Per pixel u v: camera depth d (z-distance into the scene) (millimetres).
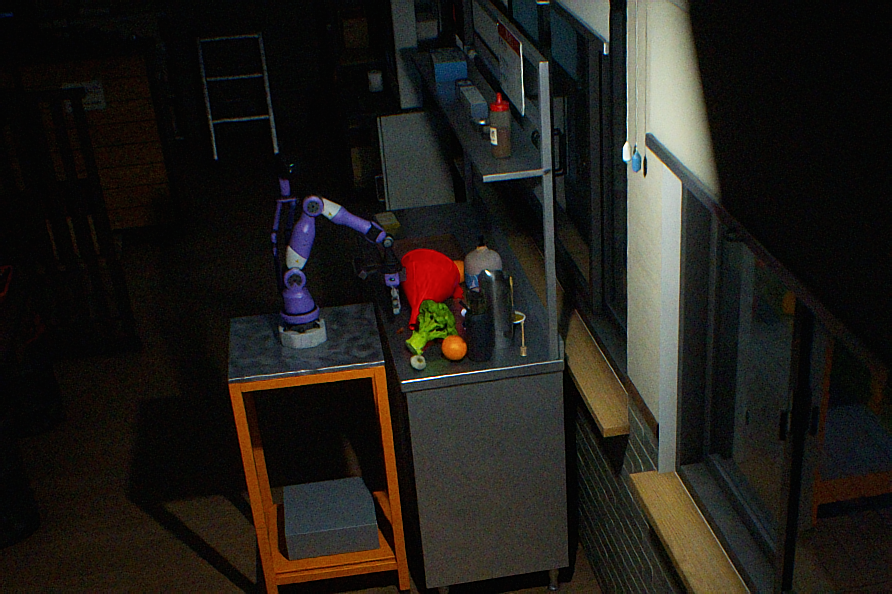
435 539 4166
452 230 4872
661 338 3203
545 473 4112
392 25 5661
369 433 5388
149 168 7202
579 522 4583
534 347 3982
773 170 2217
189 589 4515
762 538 2994
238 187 8184
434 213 5039
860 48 1838
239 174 8406
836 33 1906
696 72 2529
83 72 6875
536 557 4279
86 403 5764
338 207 3888
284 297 3997
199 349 6176
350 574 4337
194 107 9074
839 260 2008
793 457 2625
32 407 5474
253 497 4120
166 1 8680
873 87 1813
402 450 4443
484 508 4139
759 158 2272
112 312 6609
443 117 5903
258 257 7144
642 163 3126
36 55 6803
